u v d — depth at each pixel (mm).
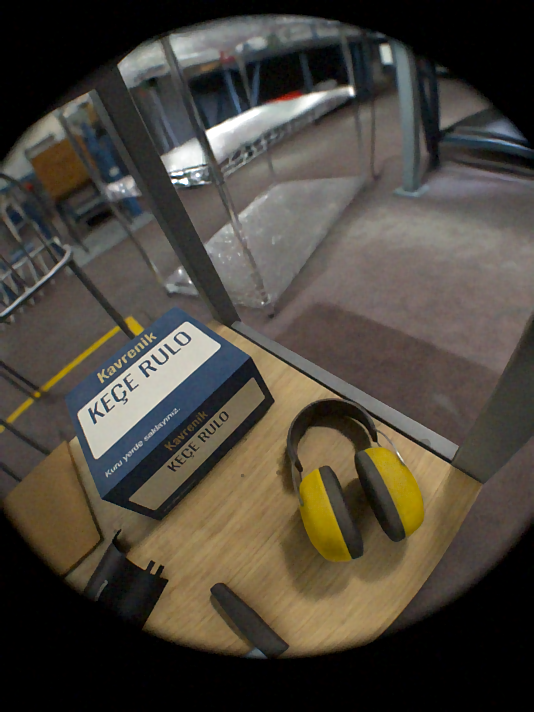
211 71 2161
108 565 303
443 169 1407
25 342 1435
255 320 984
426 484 311
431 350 706
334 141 2334
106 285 1582
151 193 419
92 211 2612
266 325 950
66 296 1678
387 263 991
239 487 373
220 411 367
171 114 2574
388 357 730
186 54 963
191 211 2037
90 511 397
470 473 300
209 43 893
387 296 880
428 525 282
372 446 361
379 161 1713
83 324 1346
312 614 255
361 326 828
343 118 2989
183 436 337
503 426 214
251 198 1851
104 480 299
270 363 507
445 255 934
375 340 779
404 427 380
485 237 939
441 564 413
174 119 2615
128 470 300
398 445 352
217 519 351
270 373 491
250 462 393
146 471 316
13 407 1061
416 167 1215
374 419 385
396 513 241
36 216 1962
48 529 387
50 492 437
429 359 690
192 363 389
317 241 1227
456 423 568
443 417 585
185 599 292
